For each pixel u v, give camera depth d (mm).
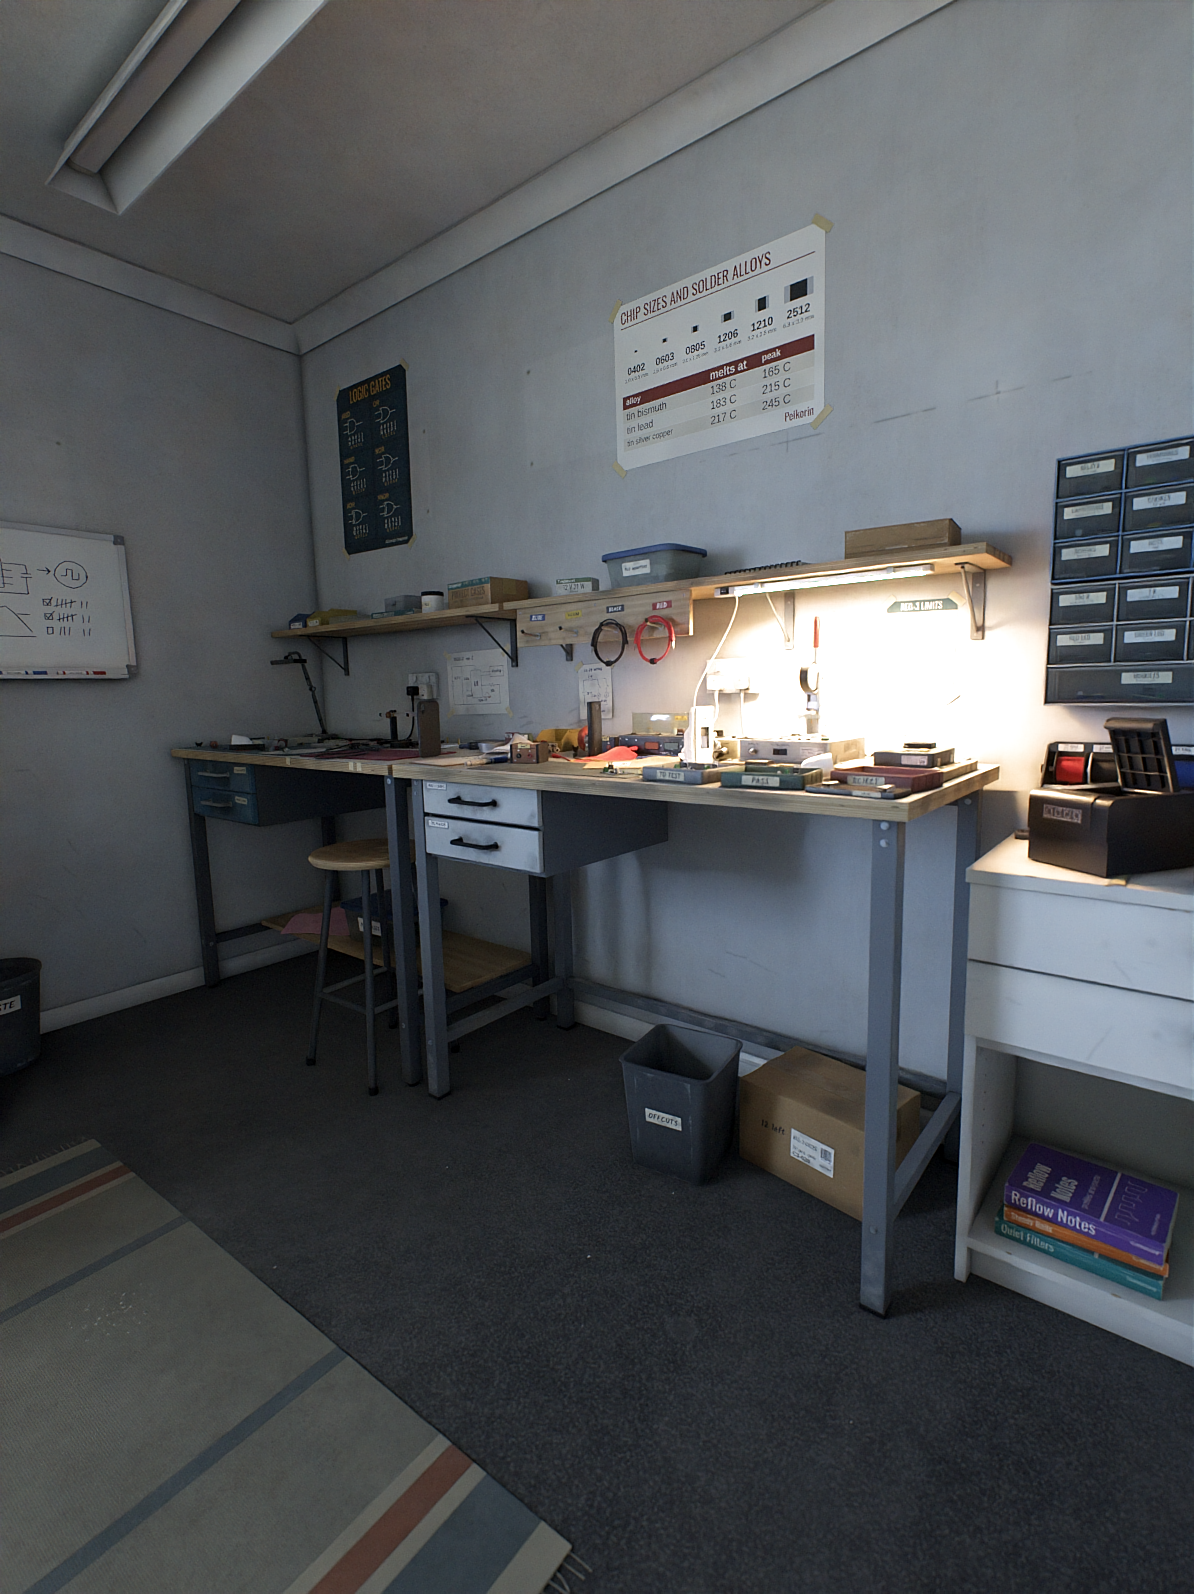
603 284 2065
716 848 2051
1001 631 1564
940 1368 1179
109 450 2490
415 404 2590
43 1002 2447
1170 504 1253
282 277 2545
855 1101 1588
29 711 2368
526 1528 963
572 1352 1222
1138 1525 955
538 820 1639
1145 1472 1018
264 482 2894
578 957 2418
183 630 2703
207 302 2657
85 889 2519
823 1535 951
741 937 2035
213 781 2559
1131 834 1164
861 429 1689
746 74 1718
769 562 1861
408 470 2651
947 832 1676
